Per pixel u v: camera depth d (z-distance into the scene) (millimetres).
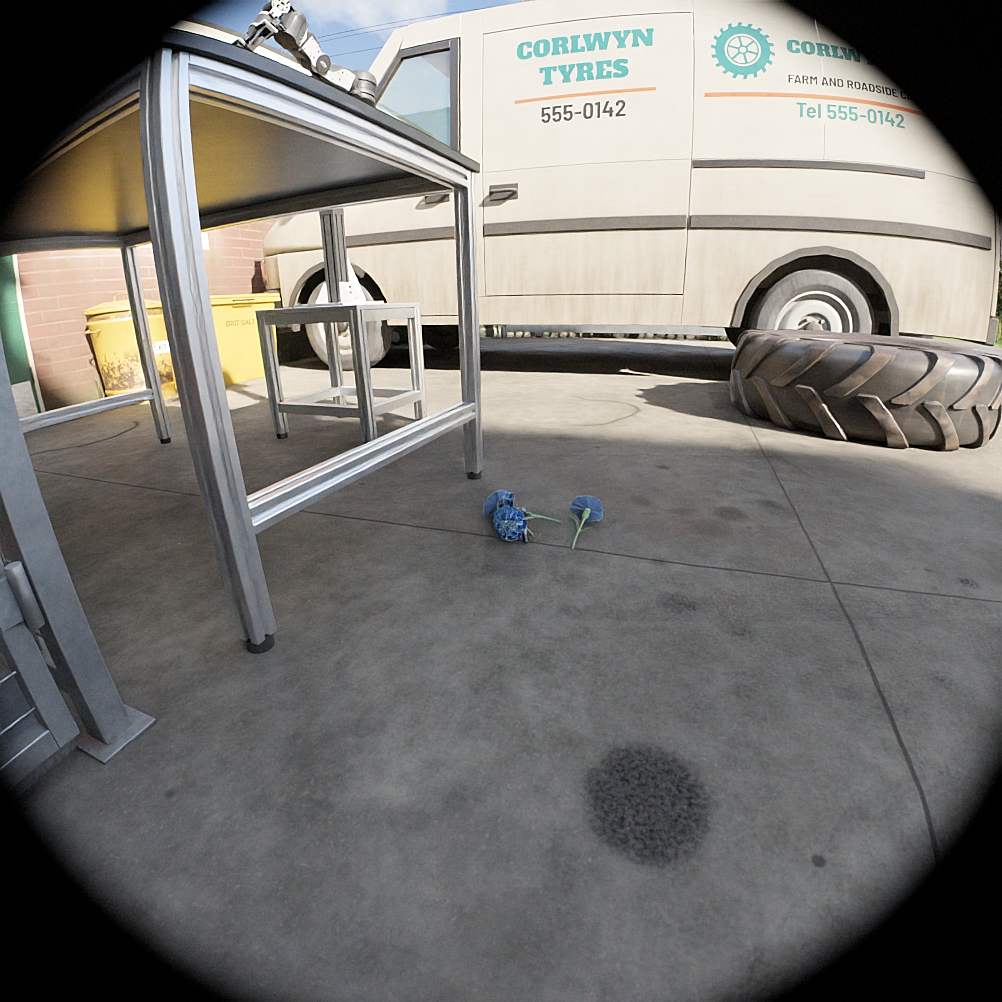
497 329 6858
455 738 570
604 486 1332
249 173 1012
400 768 531
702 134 2421
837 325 2576
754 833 442
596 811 478
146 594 857
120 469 1569
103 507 1255
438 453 1649
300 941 359
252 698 626
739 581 874
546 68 2550
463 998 324
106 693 532
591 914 384
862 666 650
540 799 493
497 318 3138
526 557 972
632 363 3839
